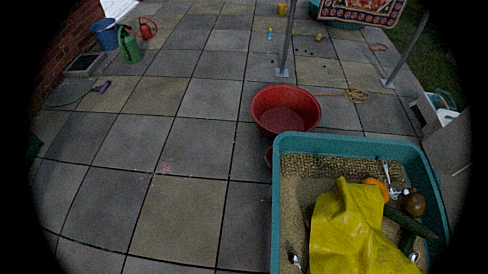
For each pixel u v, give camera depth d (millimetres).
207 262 900
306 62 1843
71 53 1762
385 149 673
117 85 1622
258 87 1618
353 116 1456
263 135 1336
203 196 1086
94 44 2102
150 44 2011
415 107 1542
